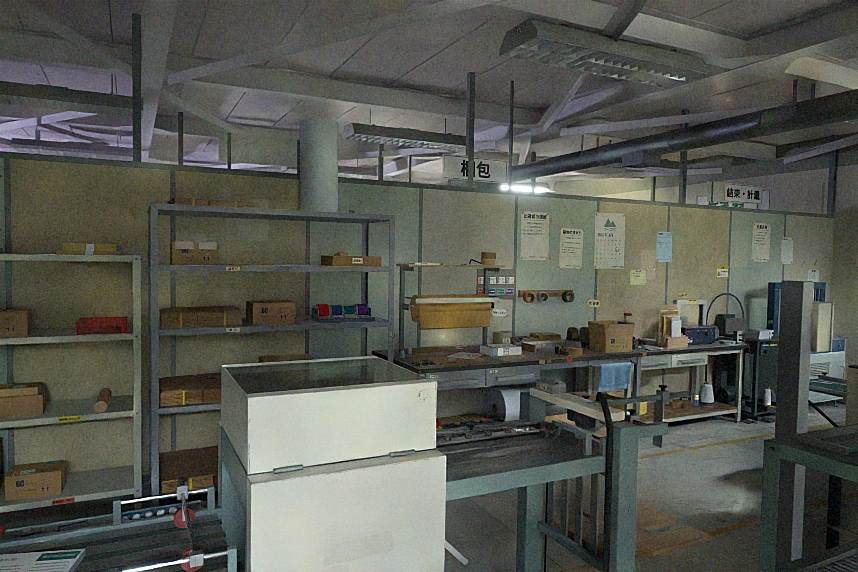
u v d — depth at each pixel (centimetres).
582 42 330.2
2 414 332.3
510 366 421.7
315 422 149.8
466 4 302.0
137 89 387.2
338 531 147.7
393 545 154.5
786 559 213.5
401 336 447.9
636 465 192.8
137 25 385.5
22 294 364.8
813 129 685.1
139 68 387.2
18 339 327.6
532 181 857.8
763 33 398.0
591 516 212.2
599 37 340.7
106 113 511.5
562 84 525.3
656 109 606.5
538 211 529.3
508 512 364.5
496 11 325.3
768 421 576.6
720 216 631.8
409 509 156.0
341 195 449.8
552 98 571.6
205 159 907.6
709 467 450.2
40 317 369.4
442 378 402.9
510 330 522.2
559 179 955.4
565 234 543.1
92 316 381.7
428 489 158.2
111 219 383.8
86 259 339.9
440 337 492.3
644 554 315.1
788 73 423.5
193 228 405.5
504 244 515.3
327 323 394.3
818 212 734.9
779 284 626.6
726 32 397.3
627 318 581.3
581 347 499.7
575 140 771.4
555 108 527.8
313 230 441.7
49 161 367.8
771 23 383.7
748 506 379.4
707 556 314.2
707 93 545.8
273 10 376.4
